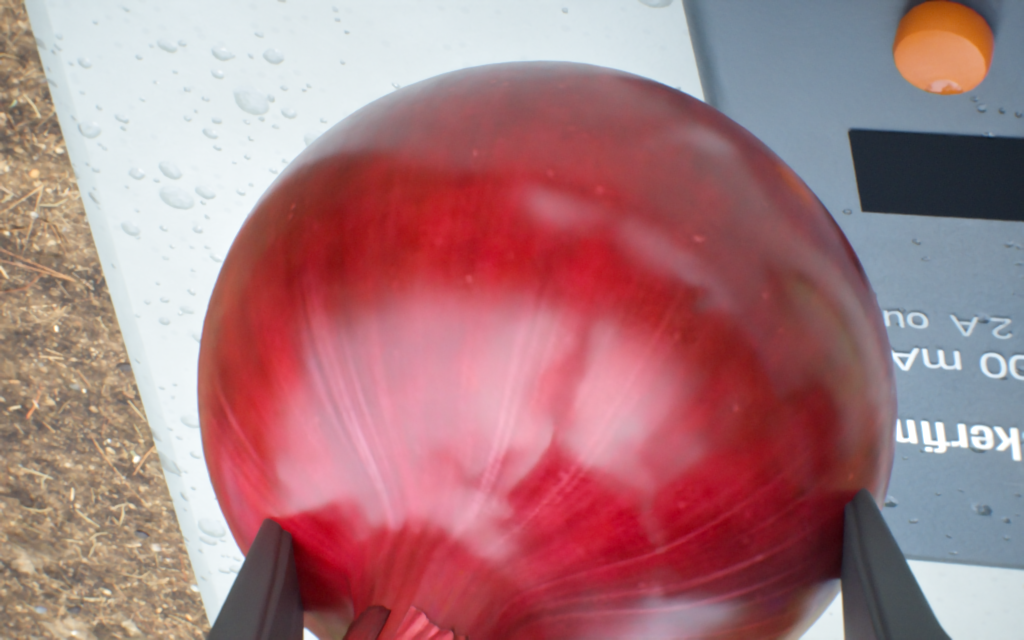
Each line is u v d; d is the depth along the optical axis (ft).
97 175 1.488
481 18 1.310
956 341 1.280
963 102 1.153
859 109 1.174
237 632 0.911
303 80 1.380
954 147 1.175
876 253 1.246
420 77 1.355
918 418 1.334
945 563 1.567
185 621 7.010
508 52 1.324
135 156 1.466
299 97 1.392
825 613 1.641
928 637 0.888
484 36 1.319
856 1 1.124
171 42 1.384
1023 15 1.104
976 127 1.163
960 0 1.107
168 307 1.569
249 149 1.436
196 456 1.688
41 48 1.423
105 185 1.493
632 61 1.306
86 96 1.436
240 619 0.917
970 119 1.160
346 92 1.379
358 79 1.369
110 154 1.470
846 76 1.160
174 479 1.723
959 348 1.283
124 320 1.599
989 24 1.114
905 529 1.411
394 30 1.333
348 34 1.344
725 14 1.150
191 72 1.398
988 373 1.291
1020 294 1.241
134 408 6.276
